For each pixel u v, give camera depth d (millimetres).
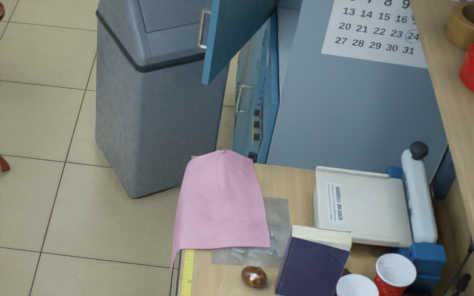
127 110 2547
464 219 1582
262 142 1845
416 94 1696
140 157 2641
